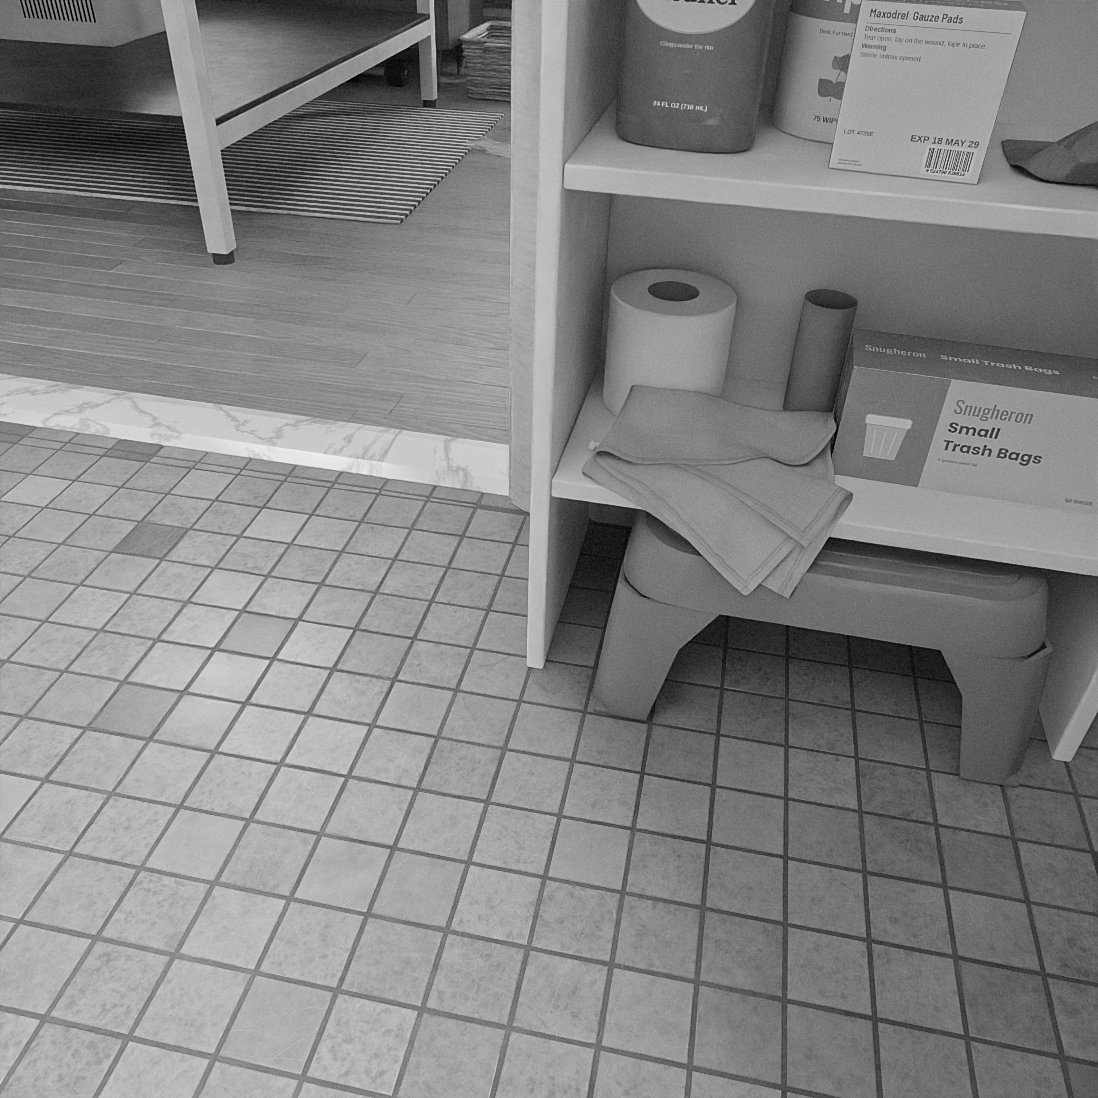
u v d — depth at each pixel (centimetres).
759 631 92.2
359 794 75.2
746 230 82.3
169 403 123.7
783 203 59.1
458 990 62.7
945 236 79.1
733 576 72.7
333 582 96.2
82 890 67.7
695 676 86.9
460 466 113.4
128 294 153.3
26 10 198.6
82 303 150.0
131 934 65.2
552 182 61.0
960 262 80.1
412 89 281.1
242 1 272.0
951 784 77.7
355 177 206.2
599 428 81.8
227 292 155.1
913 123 58.5
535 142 83.6
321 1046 59.5
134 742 78.8
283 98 175.4
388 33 222.9
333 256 169.6
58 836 71.3
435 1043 59.9
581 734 81.0
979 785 77.7
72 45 199.8
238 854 70.5
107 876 68.7
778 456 77.9
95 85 170.4
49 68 180.8
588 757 78.9
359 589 95.6
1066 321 81.0
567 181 61.2
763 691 85.7
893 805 75.8
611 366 81.8
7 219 180.2
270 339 141.4
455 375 133.8
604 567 99.5
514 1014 61.6
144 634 89.2
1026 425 70.4
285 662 87.0
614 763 78.5
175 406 123.1
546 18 55.6
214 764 77.2
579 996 62.6
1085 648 76.7
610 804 75.1
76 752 77.8
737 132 62.5
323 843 71.5
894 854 72.1
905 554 74.3
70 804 73.7
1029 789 77.5
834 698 85.2
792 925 67.3
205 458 114.3
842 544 75.1
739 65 60.0
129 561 98.0
